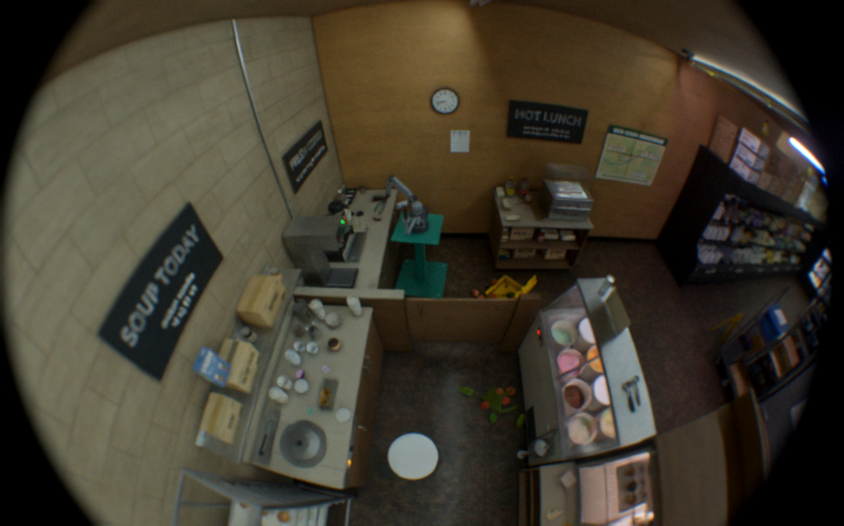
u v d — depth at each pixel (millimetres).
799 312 1800
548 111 2626
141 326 792
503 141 2997
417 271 3501
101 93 441
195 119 1056
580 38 1935
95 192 548
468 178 3415
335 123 2960
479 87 2558
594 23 1758
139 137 725
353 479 1591
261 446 1426
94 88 395
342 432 1578
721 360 2112
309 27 2042
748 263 2712
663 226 3520
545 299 3272
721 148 1997
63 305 402
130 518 336
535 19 1900
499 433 2234
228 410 1068
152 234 890
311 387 1808
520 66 2318
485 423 2322
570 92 2421
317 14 1990
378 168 3397
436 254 3943
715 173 2154
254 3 903
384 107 2807
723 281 2997
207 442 1017
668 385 2171
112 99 511
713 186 2239
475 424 2326
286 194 2160
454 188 3542
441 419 2392
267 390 1761
